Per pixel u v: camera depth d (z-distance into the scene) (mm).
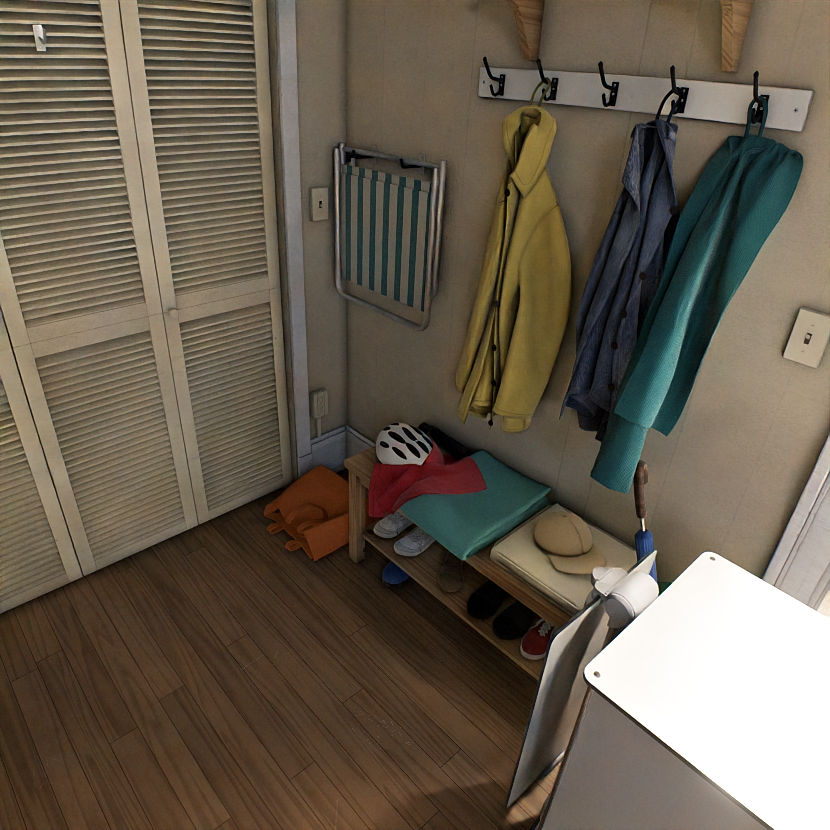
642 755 866
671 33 1240
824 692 871
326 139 2067
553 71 1450
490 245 1582
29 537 1930
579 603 1501
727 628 977
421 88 1796
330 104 2022
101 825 1417
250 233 2054
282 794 1519
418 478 1906
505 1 1499
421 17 1710
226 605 2062
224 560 2250
